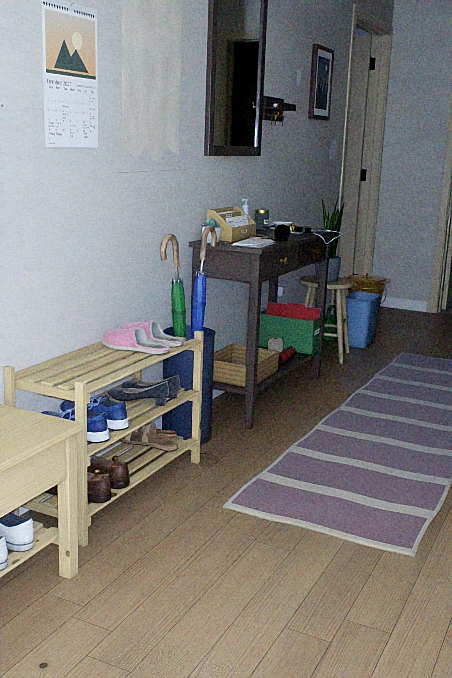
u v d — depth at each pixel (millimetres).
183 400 2806
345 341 4659
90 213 2654
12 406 2367
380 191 5899
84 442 2272
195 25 3107
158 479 2839
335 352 4674
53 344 2573
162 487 2775
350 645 1937
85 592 2119
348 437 3307
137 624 1988
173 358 3075
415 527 2538
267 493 2744
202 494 2732
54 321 2561
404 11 5552
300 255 3613
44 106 2356
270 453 3116
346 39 4764
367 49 5635
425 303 5917
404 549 2396
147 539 2411
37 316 2478
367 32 5813
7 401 2367
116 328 2767
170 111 3028
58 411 2576
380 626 2019
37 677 1780
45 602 2067
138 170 2885
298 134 4274
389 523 2560
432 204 5747
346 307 4590
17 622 1978
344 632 1988
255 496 2716
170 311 3258
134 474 2640
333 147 4831
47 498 2653
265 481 2839
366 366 4402
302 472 2934
